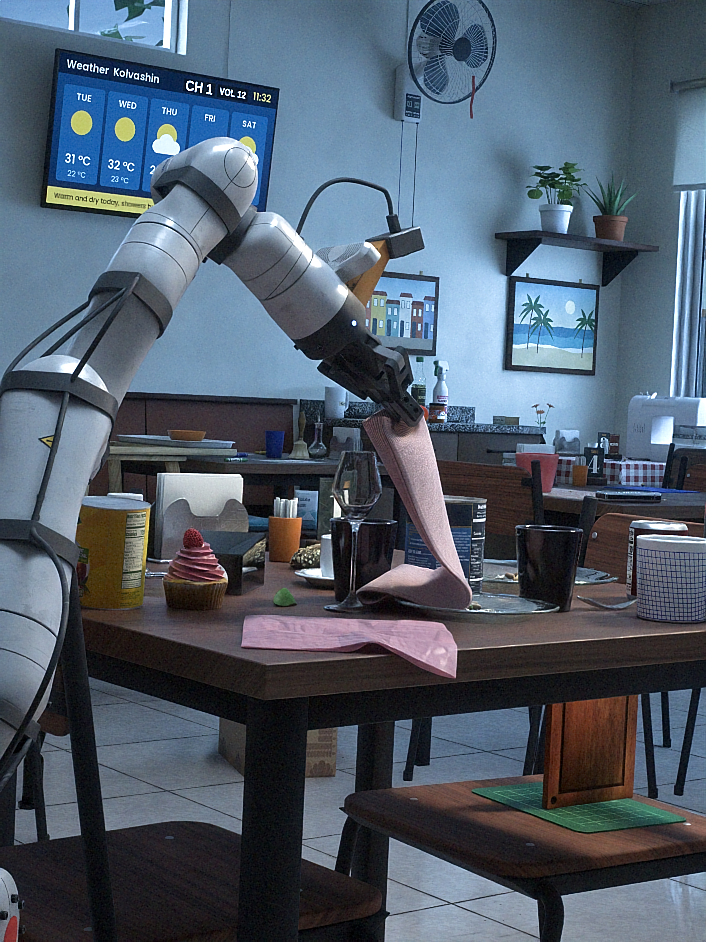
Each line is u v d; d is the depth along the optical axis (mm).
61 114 6081
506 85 7539
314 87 6902
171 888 1767
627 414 8018
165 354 6548
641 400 7439
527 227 7668
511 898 3362
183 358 6599
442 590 1766
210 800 4051
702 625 1771
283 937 1460
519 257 7533
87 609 1673
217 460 5381
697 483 4867
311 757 4341
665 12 7861
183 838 1966
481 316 7531
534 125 7657
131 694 5398
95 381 1376
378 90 7103
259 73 6735
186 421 6563
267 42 6749
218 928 1644
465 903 3314
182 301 6580
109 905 1513
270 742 1442
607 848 2009
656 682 1757
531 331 7694
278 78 6792
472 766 4564
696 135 7650
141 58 6406
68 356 1383
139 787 4149
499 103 7520
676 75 7804
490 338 7572
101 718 4987
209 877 1814
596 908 3321
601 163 7931
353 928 1745
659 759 4769
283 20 6790
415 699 1551
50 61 6177
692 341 7815
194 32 6541
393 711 1536
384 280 7158
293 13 6817
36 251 6188
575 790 2210
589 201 7898
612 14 7917
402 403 1705
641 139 7968
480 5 7418
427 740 4544
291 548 2227
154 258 1481
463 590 1729
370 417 1732
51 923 1635
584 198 7877
